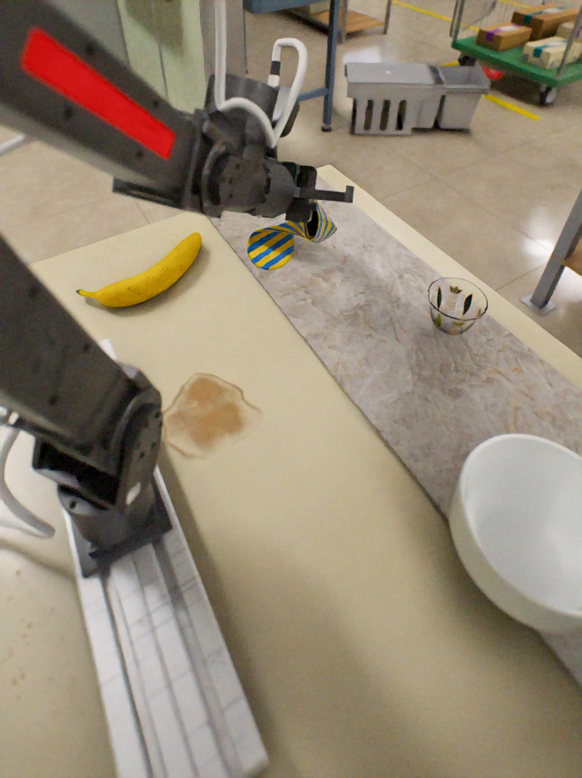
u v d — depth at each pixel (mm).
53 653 365
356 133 2517
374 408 511
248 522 432
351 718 336
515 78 3043
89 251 714
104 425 311
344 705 341
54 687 350
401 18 4032
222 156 364
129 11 2354
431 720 335
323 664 358
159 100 280
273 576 401
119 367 309
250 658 361
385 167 2263
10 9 179
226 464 472
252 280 664
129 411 322
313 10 3859
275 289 645
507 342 575
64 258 703
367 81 2362
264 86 416
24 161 2346
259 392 532
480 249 1816
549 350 569
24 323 221
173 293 647
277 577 400
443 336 582
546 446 398
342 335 585
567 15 2942
